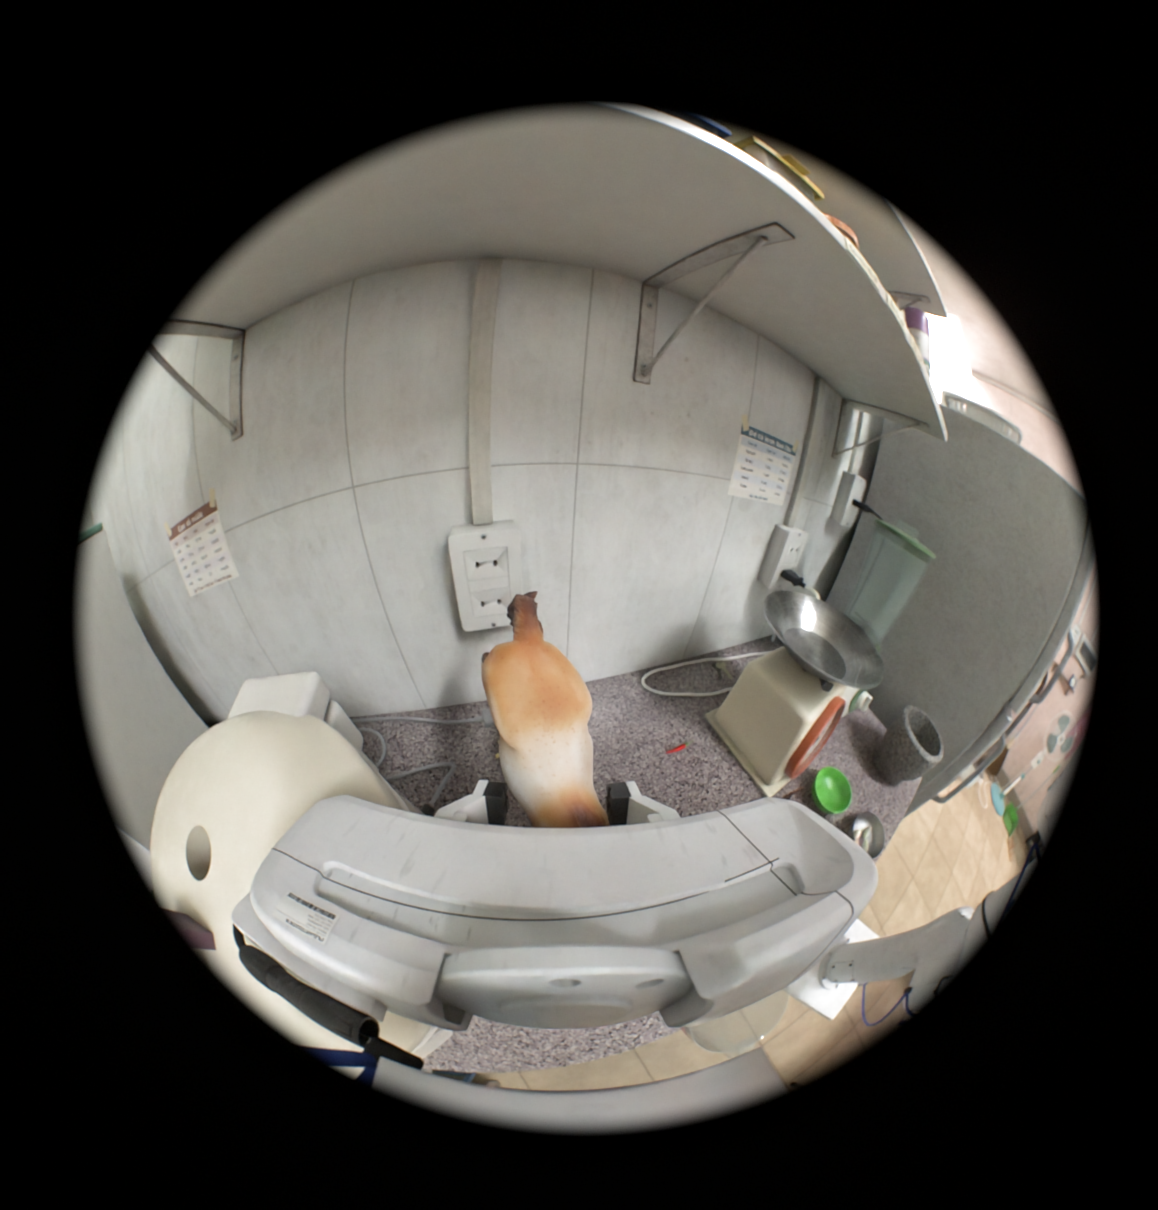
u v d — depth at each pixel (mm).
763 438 341
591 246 115
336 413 173
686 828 85
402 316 140
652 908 52
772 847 65
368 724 388
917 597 368
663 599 468
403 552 290
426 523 282
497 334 188
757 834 74
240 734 87
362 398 177
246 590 212
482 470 261
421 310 144
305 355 114
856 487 421
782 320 169
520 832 83
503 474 282
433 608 344
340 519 238
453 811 98
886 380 159
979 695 198
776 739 330
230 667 241
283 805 71
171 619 134
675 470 340
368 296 107
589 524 351
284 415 141
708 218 53
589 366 235
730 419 312
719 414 304
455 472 263
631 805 120
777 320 174
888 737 327
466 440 247
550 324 195
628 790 128
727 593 516
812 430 338
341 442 193
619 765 393
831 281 63
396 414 203
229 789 57
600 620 449
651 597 456
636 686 520
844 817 282
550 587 386
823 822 65
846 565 553
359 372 159
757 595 556
